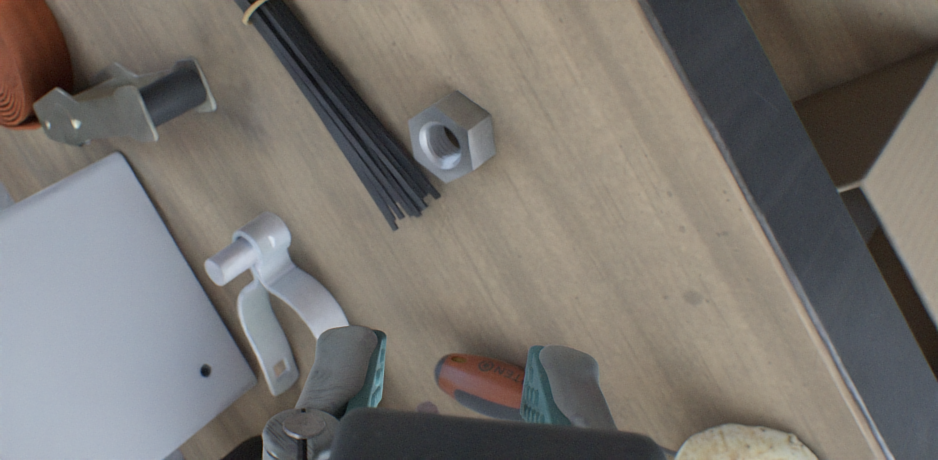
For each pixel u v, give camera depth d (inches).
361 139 15.37
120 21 19.16
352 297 18.51
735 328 12.61
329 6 14.77
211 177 19.83
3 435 18.82
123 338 20.92
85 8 19.85
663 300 13.21
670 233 12.54
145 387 21.03
